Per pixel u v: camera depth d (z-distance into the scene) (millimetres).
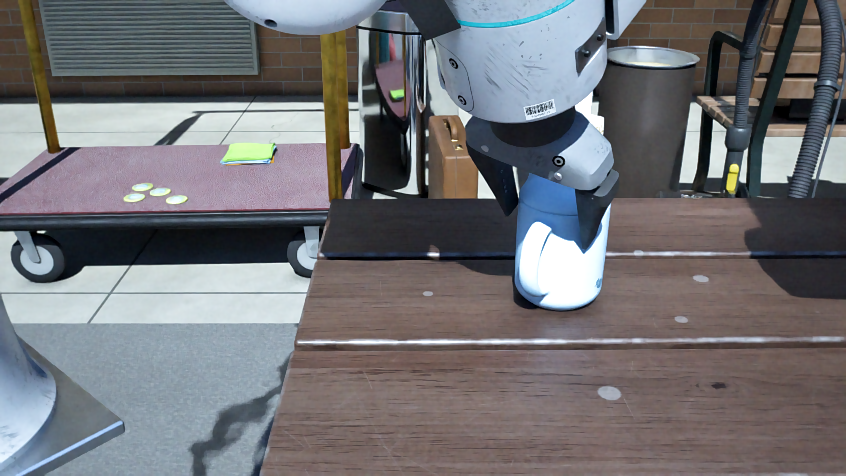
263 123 3596
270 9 380
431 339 569
